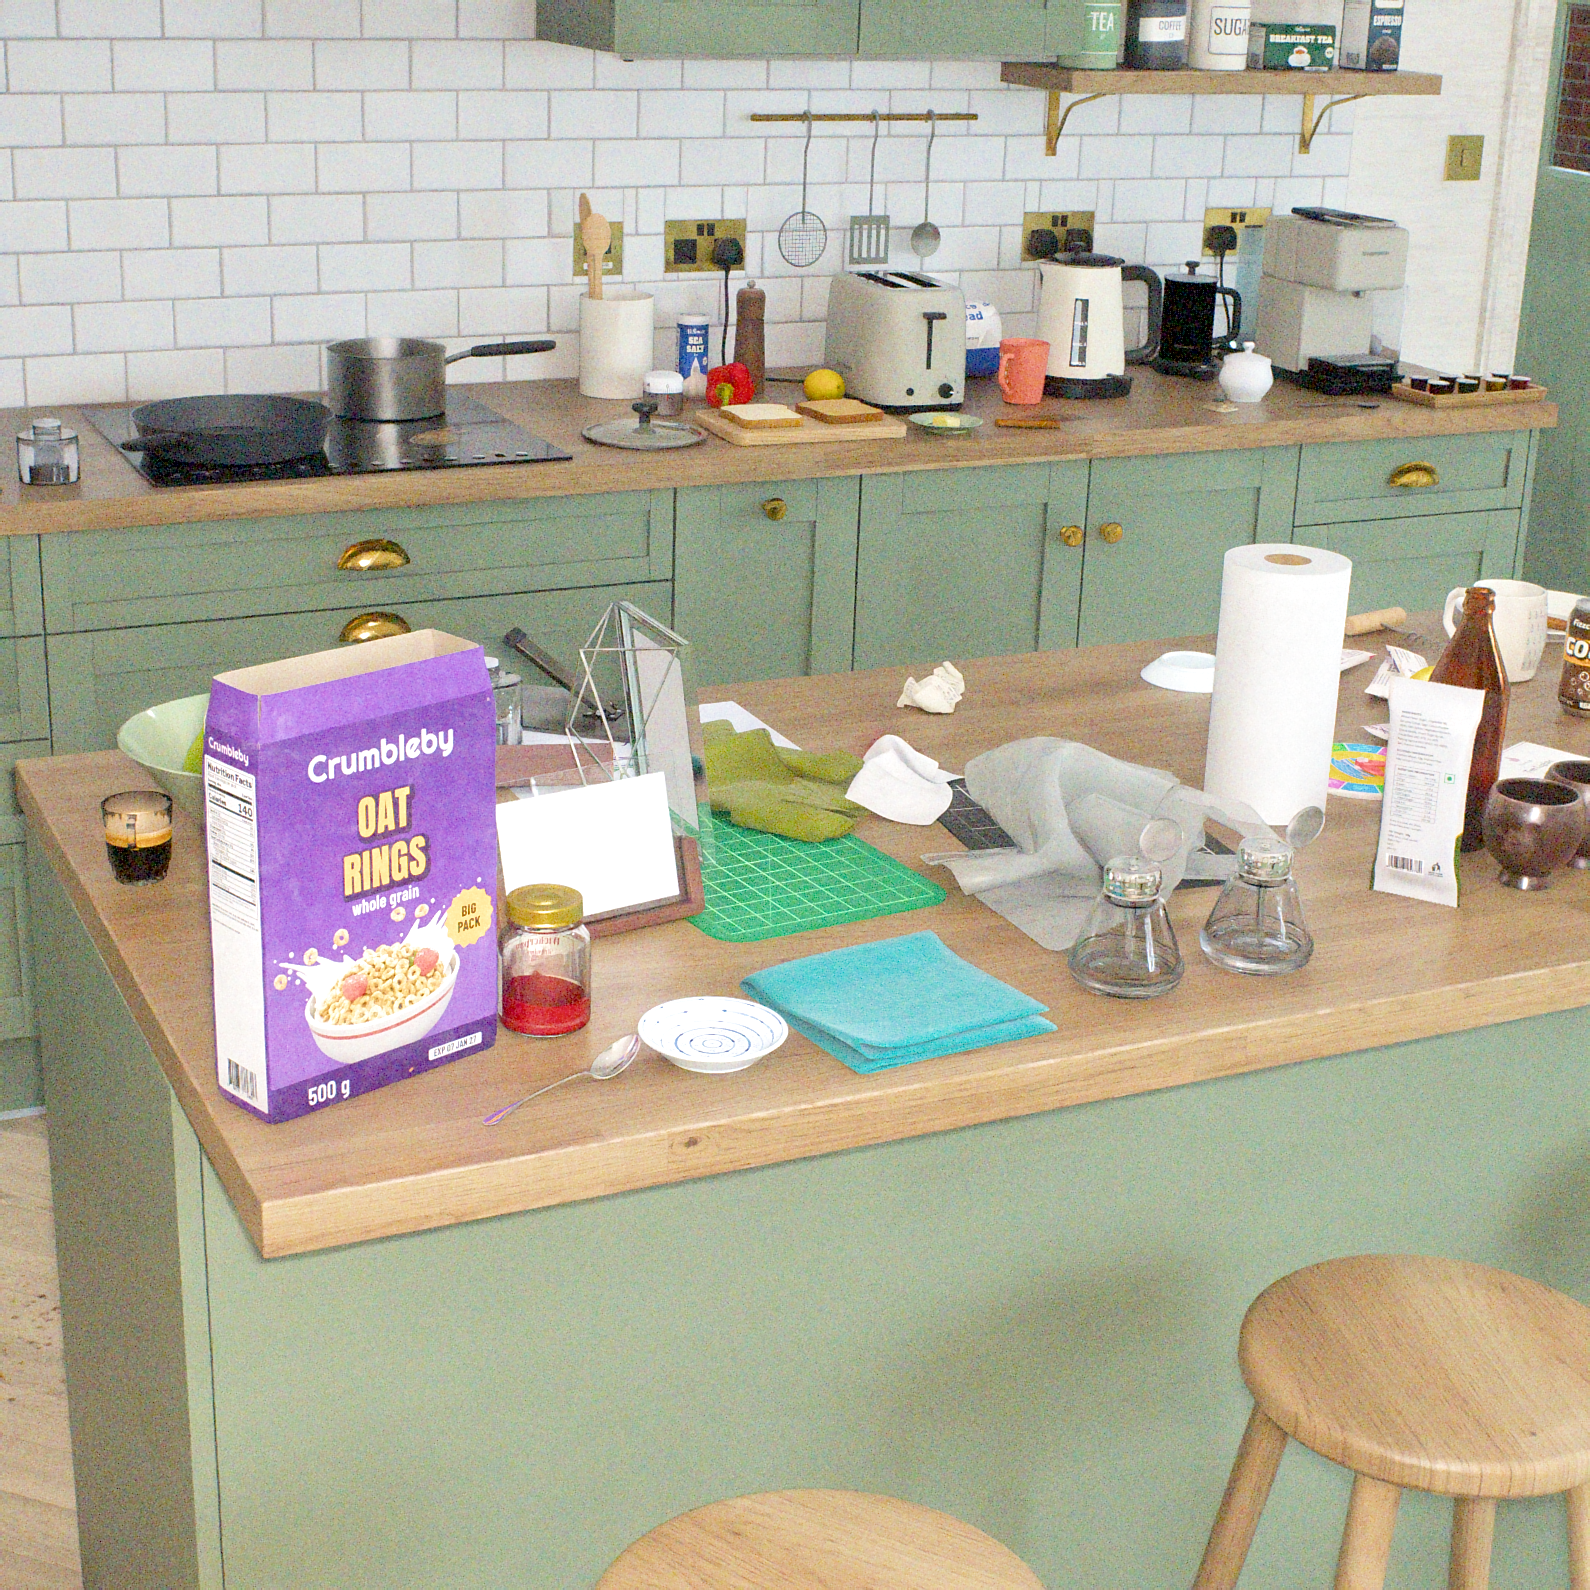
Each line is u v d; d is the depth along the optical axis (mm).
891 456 3790
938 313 3944
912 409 4005
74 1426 2500
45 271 3797
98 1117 2126
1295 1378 1907
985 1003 1870
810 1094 1744
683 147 4166
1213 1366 2344
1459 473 4322
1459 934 2054
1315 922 2068
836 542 3839
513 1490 2049
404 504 3489
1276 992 1933
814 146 4265
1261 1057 1892
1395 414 4168
